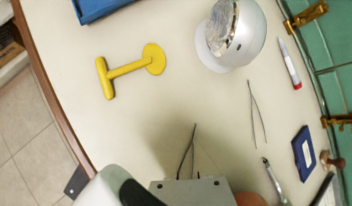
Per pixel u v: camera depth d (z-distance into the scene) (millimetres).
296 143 324
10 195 821
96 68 230
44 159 924
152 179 247
